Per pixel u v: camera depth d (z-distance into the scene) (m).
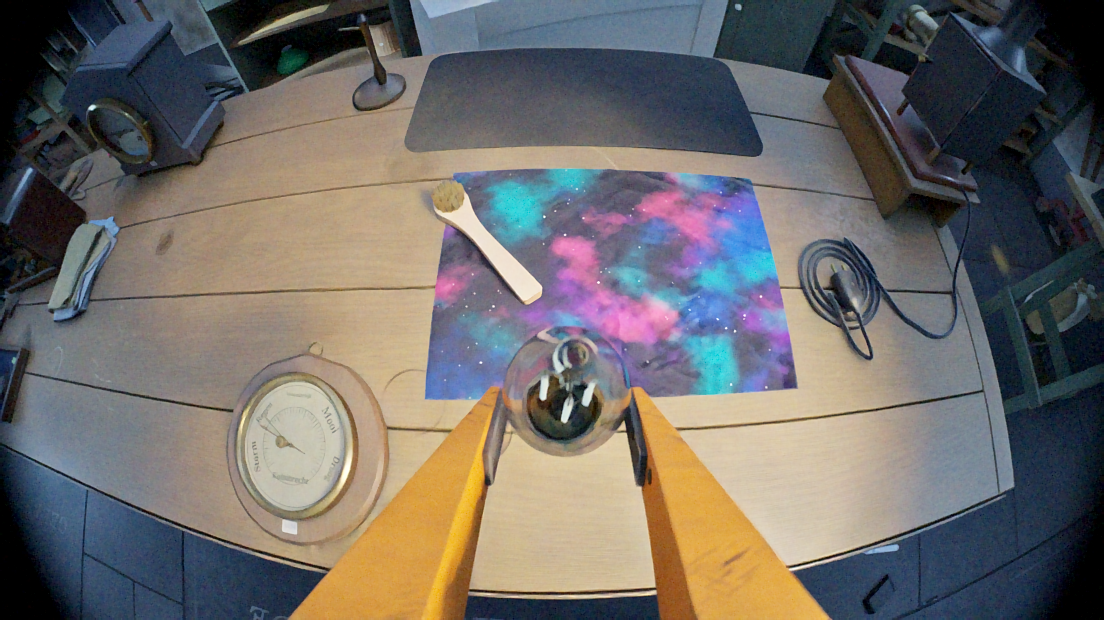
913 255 0.481
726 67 0.622
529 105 0.568
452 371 0.419
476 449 0.097
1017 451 1.029
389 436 0.394
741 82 0.610
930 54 0.350
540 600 0.960
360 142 0.551
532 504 0.371
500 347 0.429
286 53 1.628
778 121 0.573
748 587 0.055
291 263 0.472
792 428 0.394
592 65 0.610
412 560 0.063
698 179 0.516
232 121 0.601
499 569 0.346
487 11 0.730
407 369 0.421
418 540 0.067
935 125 0.378
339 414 0.369
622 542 0.356
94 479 0.342
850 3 1.471
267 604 0.900
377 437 0.376
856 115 0.527
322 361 0.404
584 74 0.599
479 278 0.459
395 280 0.461
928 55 0.354
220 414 0.395
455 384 0.414
